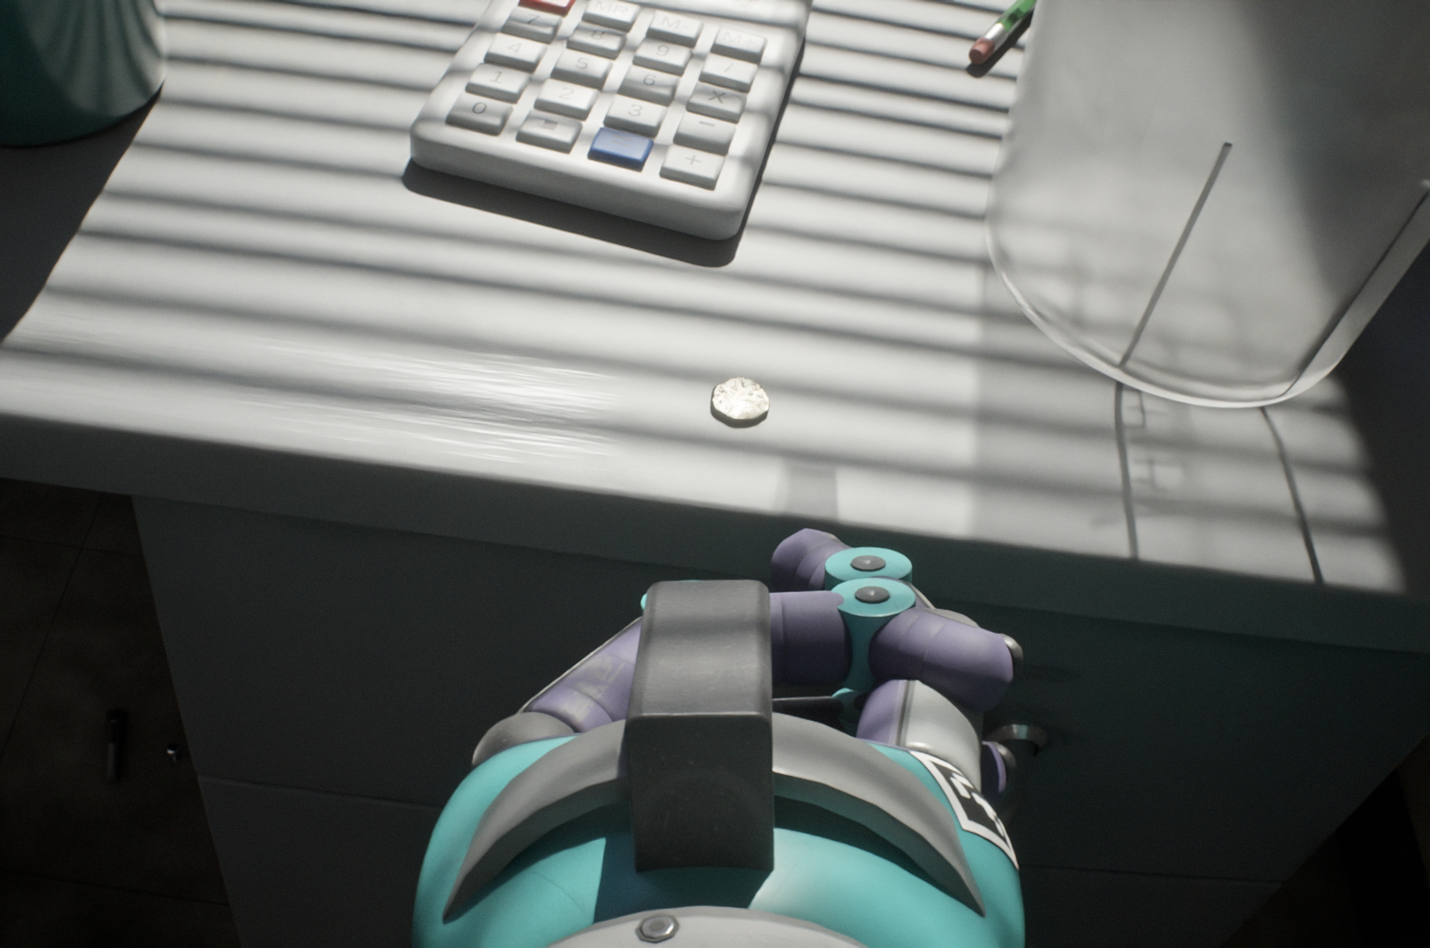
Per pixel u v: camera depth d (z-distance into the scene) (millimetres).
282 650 424
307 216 390
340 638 419
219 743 466
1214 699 435
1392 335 444
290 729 457
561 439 350
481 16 449
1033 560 355
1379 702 436
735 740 139
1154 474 379
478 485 338
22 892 968
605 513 344
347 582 399
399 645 421
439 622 412
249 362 349
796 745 156
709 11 468
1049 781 472
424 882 168
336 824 504
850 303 404
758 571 360
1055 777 470
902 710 205
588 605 404
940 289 416
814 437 365
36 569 1156
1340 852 1194
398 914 558
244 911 563
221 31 445
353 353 357
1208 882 528
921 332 401
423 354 361
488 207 405
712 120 425
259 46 442
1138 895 535
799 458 360
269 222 385
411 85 440
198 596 406
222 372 344
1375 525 381
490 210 405
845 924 142
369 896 547
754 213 425
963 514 356
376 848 516
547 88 422
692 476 349
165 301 358
